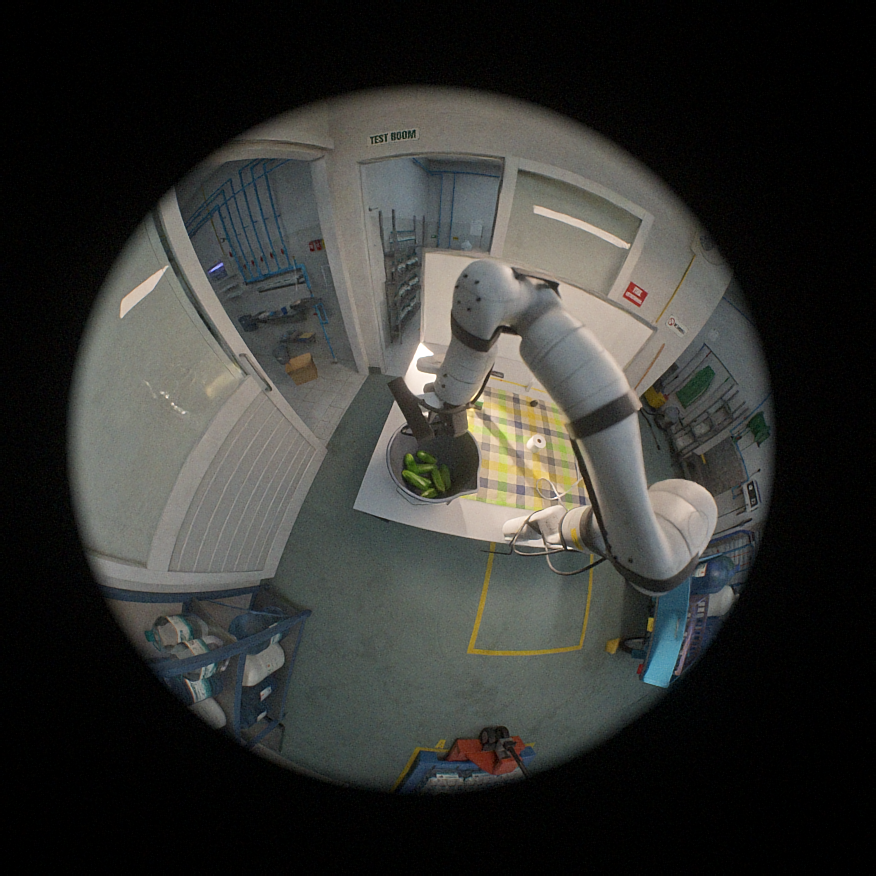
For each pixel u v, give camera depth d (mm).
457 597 1079
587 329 109
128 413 212
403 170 995
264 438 929
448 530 705
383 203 1108
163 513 349
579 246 638
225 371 619
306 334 2040
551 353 124
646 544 78
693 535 52
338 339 2106
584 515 236
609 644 654
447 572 1175
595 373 104
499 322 156
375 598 1066
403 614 1014
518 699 575
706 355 920
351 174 522
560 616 926
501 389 1120
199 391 513
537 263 854
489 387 1124
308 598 1017
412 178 1218
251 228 852
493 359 222
